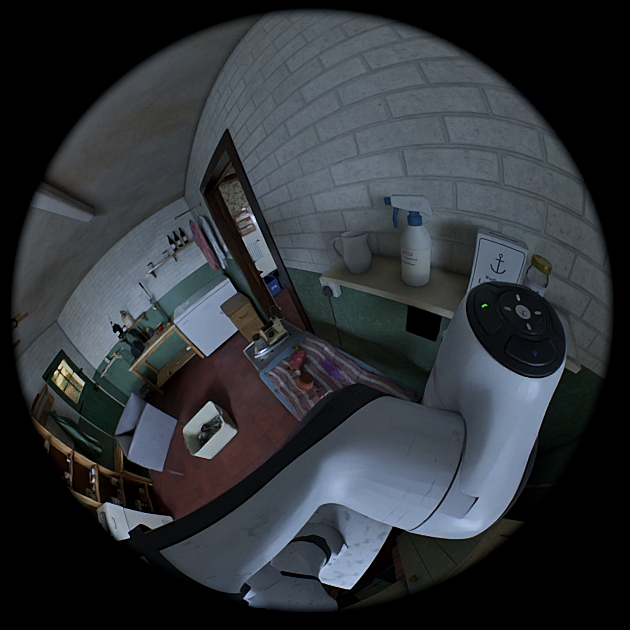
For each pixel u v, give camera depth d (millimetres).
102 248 977
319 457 68
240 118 372
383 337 737
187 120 398
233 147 524
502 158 81
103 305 1303
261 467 60
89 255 755
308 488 52
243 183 685
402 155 239
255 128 392
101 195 357
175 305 2297
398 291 345
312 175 442
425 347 567
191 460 1081
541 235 94
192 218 2061
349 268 451
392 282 375
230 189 2287
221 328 2403
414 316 529
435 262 362
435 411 79
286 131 352
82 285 911
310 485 54
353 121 234
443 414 74
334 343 1192
